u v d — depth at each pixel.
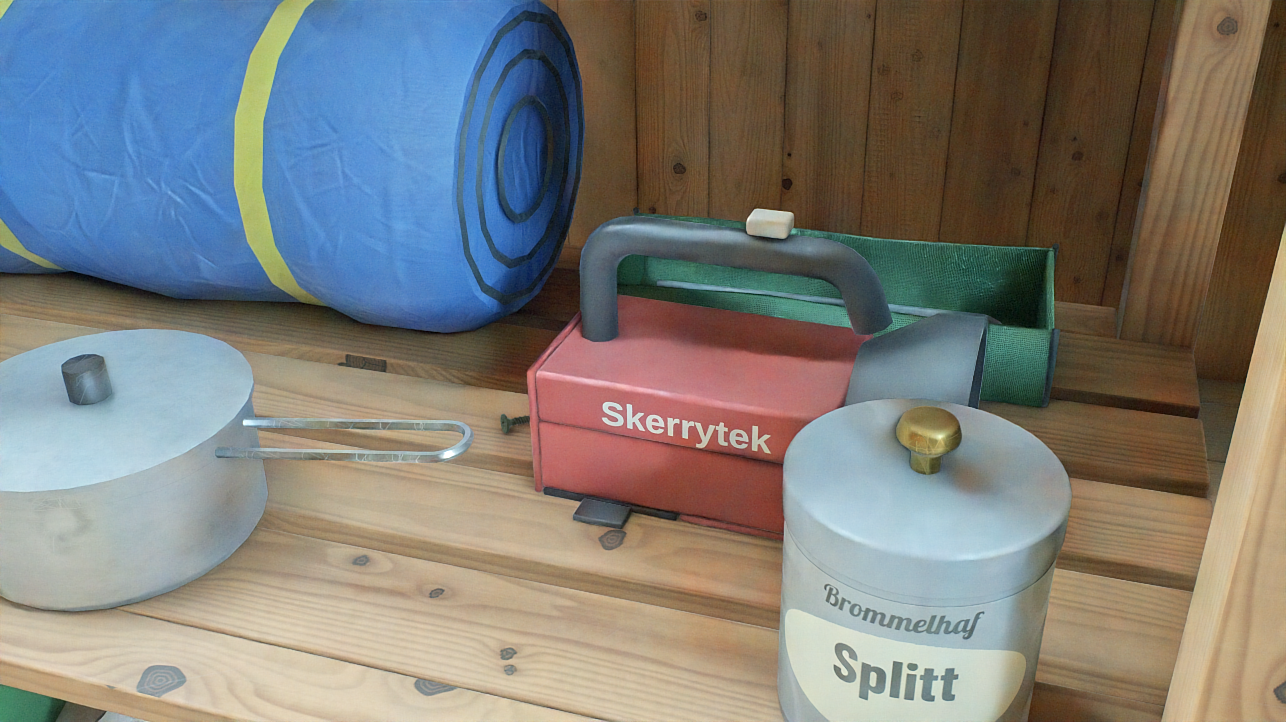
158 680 0.484
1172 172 0.658
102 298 0.779
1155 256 0.682
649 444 0.552
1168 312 0.694
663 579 0.531
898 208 1.769
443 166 0.604
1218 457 1.577
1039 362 0.618
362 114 0.600
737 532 0.559
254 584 0.534
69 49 0.653
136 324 0.751
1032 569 0.389
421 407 0.658
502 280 0.682
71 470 0.494
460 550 0.555
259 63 0.628
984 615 0.391
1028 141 1.669
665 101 1.802
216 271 0.677
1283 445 0.291
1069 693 0.468
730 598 0.520
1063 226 1.708
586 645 0.497
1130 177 1.649
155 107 0.634
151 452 0.504
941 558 0.377
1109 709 0.461
